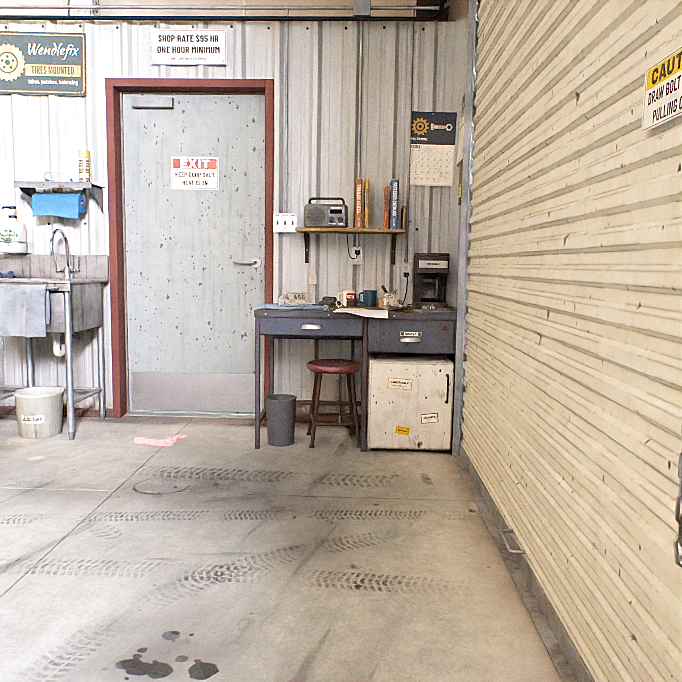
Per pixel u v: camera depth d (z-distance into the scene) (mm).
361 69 3775
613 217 1416
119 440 3566
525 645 1696
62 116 3917
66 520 2461
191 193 4029
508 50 2422
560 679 1558
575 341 1609
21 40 3842
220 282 4085
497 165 2577
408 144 3814
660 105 1172
